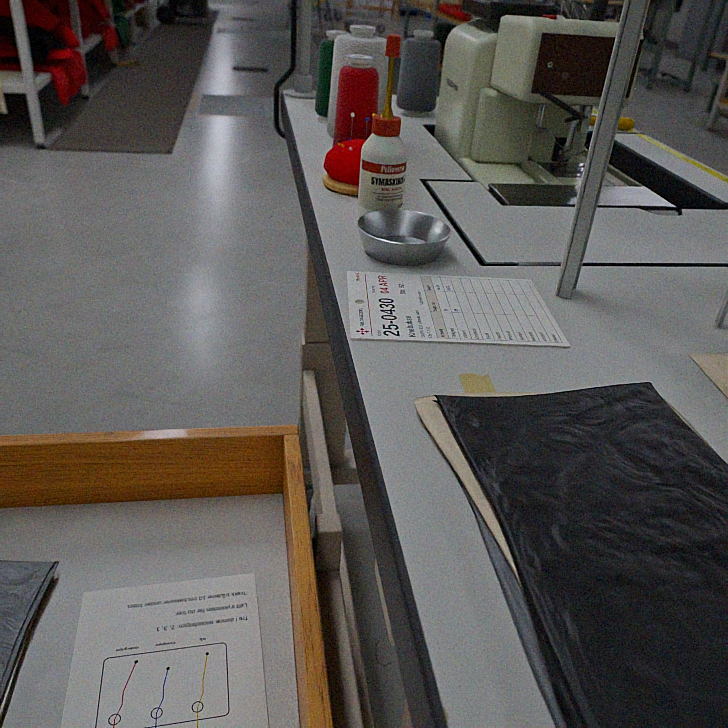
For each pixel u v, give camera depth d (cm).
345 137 76.4
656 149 97.2
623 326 49.4
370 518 35.3
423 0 630.5
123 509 68.4
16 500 67.2
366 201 63.0
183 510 68.9
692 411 40.7
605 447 34.9
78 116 396.3
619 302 52.9
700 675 24.1
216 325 202.5
